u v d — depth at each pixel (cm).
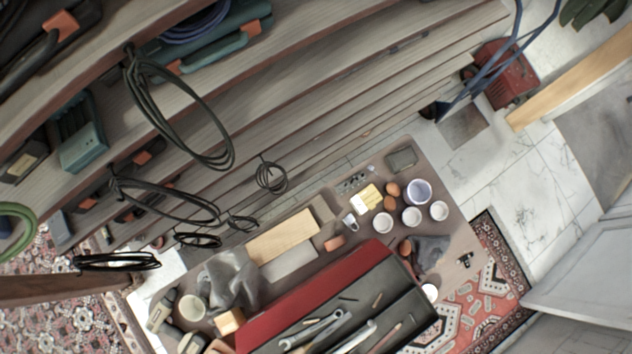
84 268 57.8
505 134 196.4
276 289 110.8
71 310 174.7
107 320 174.4
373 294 75.6
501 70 157.6
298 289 94.0
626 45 100.9
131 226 72.8
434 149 194.2
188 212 89.5
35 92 25.4
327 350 71.0
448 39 81.7
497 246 183.3
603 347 109.2
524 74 168.4
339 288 82.0
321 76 61.5
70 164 38.0
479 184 190.6
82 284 90.8
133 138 41.6
